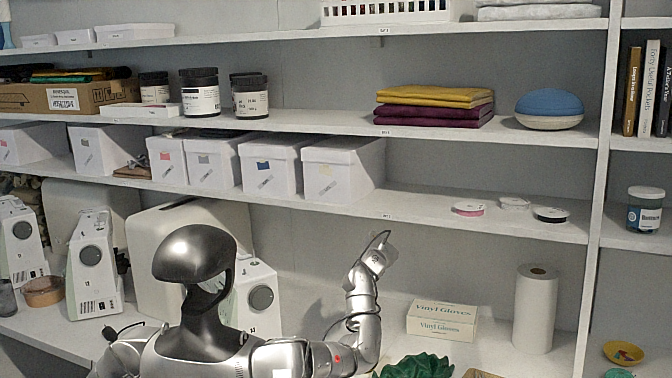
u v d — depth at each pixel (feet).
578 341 4.065
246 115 5.060
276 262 6.497
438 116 4.231
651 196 3.681
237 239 6.180
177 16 6.176
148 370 2.756
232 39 4.783
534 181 4.823
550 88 4.094
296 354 2.749
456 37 4.794
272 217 6.334
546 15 3.689
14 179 7.727
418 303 5.297
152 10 6.325
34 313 5.778
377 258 3.525
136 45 5.337
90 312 5.577
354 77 5.361
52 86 6.212
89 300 5.541
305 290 6.135
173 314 5.459
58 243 7.382
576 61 4.392
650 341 4.718
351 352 3.071
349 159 4.633
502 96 4.750
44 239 7.743
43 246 6.903
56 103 6.260
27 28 7.489
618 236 3.793
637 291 4.658
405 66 5.088
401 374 4.463
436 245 5.451
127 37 5.607
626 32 4.162
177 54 6.329
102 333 5.179
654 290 4.588
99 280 5.524
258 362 2.707
